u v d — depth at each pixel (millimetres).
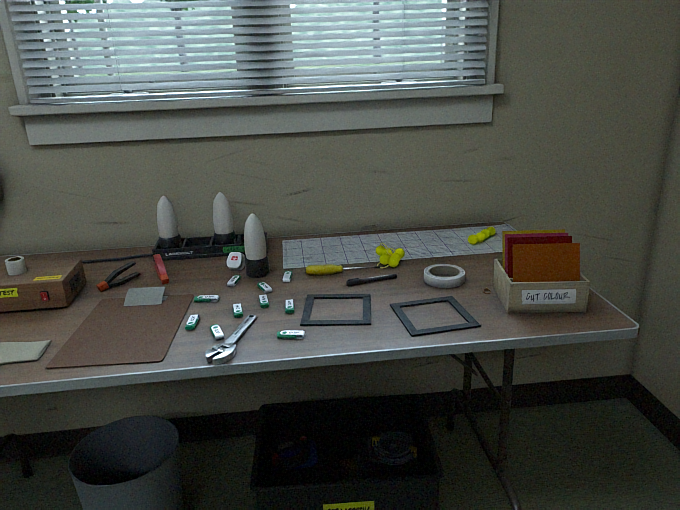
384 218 1860
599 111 1819
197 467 1938
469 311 1289
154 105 1615
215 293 1431
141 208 1757
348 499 1545
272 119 1694
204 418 2042
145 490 1462
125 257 1681
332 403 1858
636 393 2161
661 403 2020
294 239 1800
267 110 1683
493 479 1839
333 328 1235
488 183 1860
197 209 1778
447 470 1882
